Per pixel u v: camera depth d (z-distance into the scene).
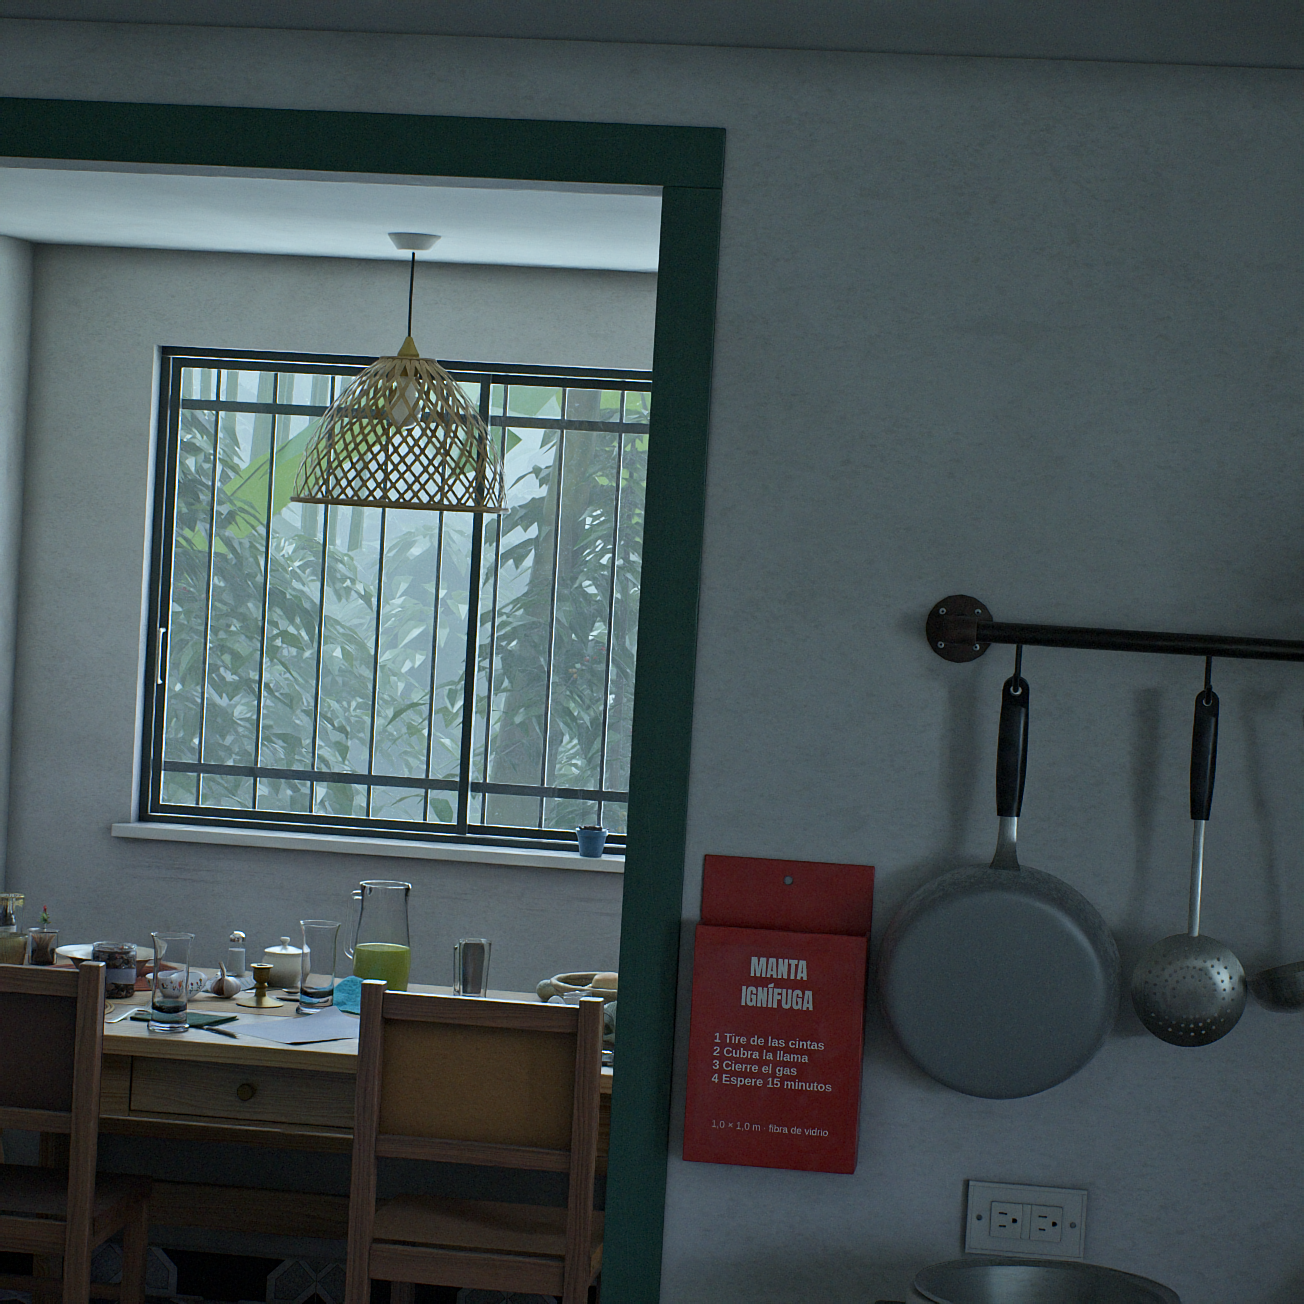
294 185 5.282
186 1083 6.020
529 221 5.751
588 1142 5.764
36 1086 5.903
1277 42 3.083
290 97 3.391
